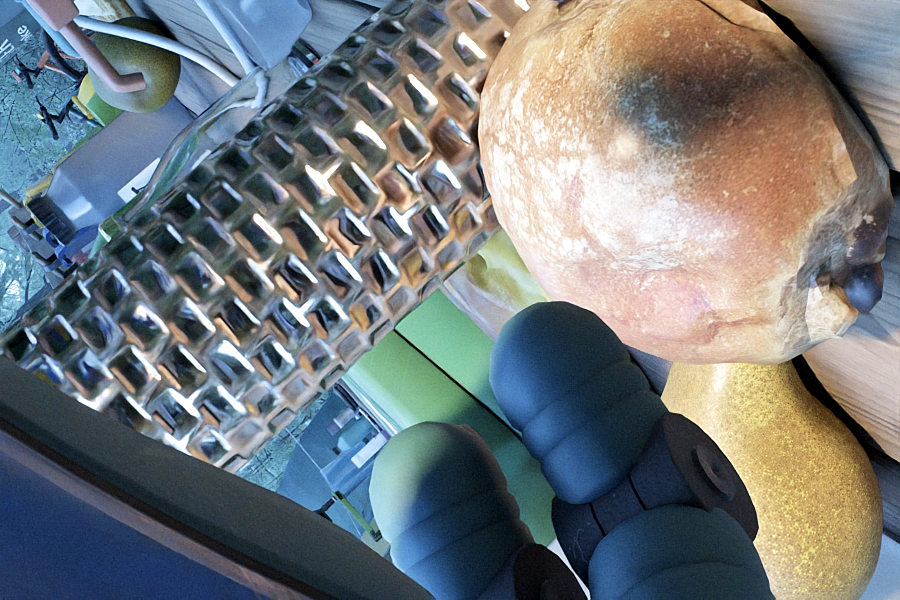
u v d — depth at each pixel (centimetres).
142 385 31.1
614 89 23.6
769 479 35.4
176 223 32.2
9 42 96.2
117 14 109.5
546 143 24.8
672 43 23.4
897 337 31.1
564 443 11.8
